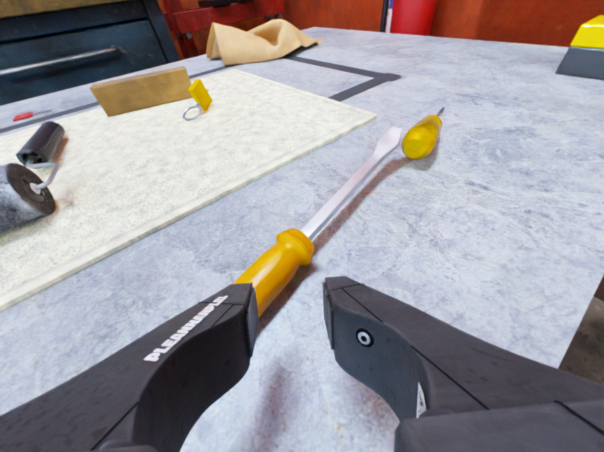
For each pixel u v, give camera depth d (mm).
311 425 102
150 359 53
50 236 192
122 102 361
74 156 286
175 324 67
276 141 267
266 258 135
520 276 139
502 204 178
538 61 382
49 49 615
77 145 307
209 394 66
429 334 57
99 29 650
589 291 130
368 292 80
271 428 102
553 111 268
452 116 280
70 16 614
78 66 660
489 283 138
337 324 75
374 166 194
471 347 52
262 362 120
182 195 214
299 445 98
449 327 59
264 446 98
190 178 231
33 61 609
